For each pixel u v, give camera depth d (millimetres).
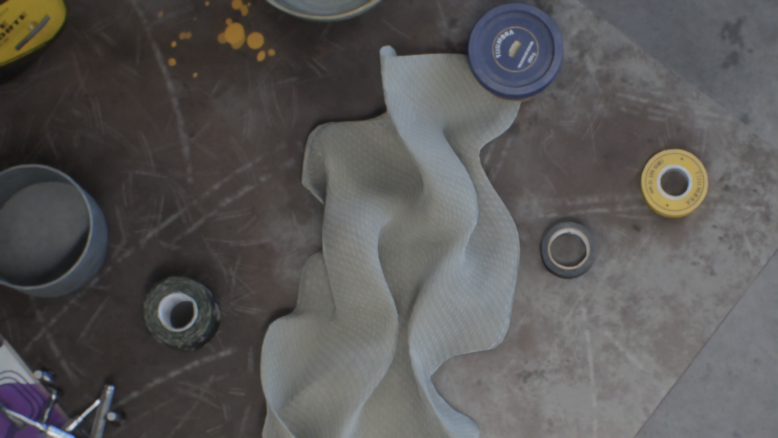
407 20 1646
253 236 1625
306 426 1582
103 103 1637
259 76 1640
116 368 1612
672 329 1616
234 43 1642
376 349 1564
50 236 1621
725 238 1625
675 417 2487
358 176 1601
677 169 1622
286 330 1587
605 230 1626
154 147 1633
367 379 1558
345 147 1611
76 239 1621
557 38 1582
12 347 1613
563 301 1619
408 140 1560
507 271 1605
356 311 1579
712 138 1635
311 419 1579
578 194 1629
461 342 1603
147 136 1634
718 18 2548
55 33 1622
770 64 2541
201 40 1644
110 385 1587
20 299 1618
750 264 1623
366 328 1577
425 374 1597
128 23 1645
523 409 1608
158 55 1642
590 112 1637
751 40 2545
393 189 1594
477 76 1579
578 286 1620
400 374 1604
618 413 1608
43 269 1618
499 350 1614
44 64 1641
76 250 1620
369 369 1558
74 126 1635
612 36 1645
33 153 1632
